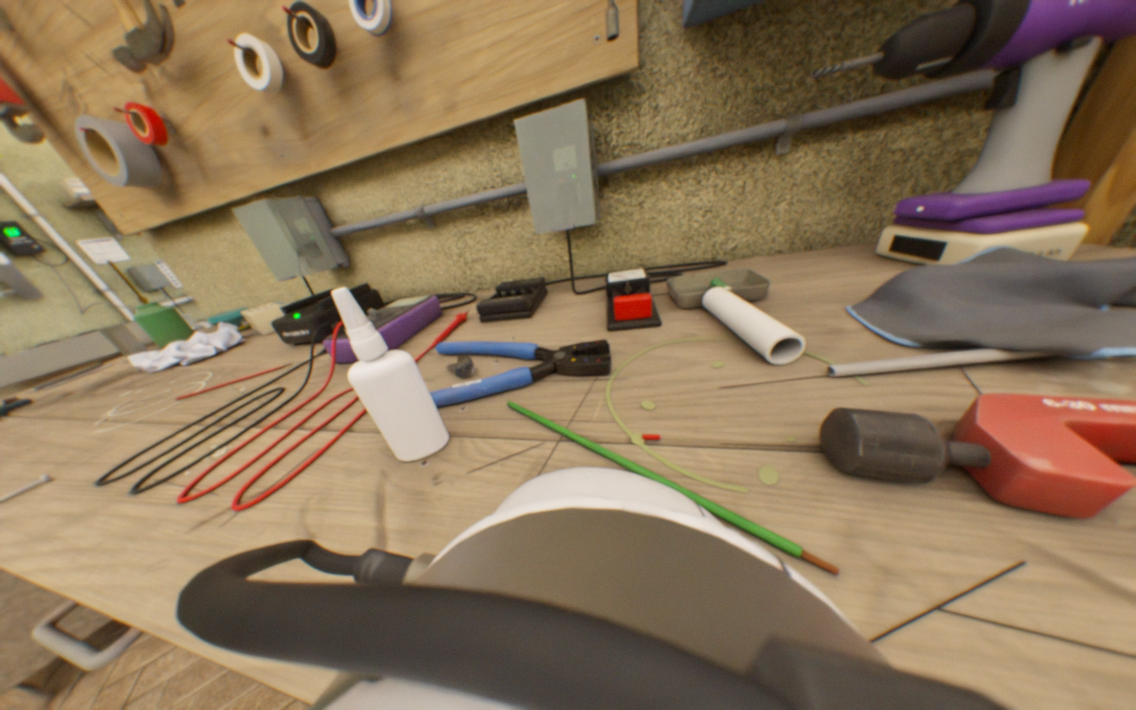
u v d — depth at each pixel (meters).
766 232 0.461
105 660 0.218
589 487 0.073
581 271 0.562
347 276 0.698
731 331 0.282
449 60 0.412
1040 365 0.178
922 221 0.322
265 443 0.266
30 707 0.853
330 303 0.503
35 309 1.482
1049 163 0.267
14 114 0.583
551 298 0.486
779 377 0.213
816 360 0.221
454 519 0.162
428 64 0.420
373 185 0.570
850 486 0.138
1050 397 0.132
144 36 0.441
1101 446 0.123
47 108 0.608
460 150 0.503
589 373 0.256
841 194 0.416
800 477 0.146
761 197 0.440
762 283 0.330
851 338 0.237
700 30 0.369
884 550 0.114
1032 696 0.081
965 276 0.233
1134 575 0.096
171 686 0.860
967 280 0.233
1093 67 0.317
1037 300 0.217
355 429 0.261
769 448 0.167
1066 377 0.167
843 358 0.217
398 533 0.161
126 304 1.748
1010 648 0.088
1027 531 0.111
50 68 0.561
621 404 0.220
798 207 0.435
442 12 0.388
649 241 0.508
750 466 0.156
